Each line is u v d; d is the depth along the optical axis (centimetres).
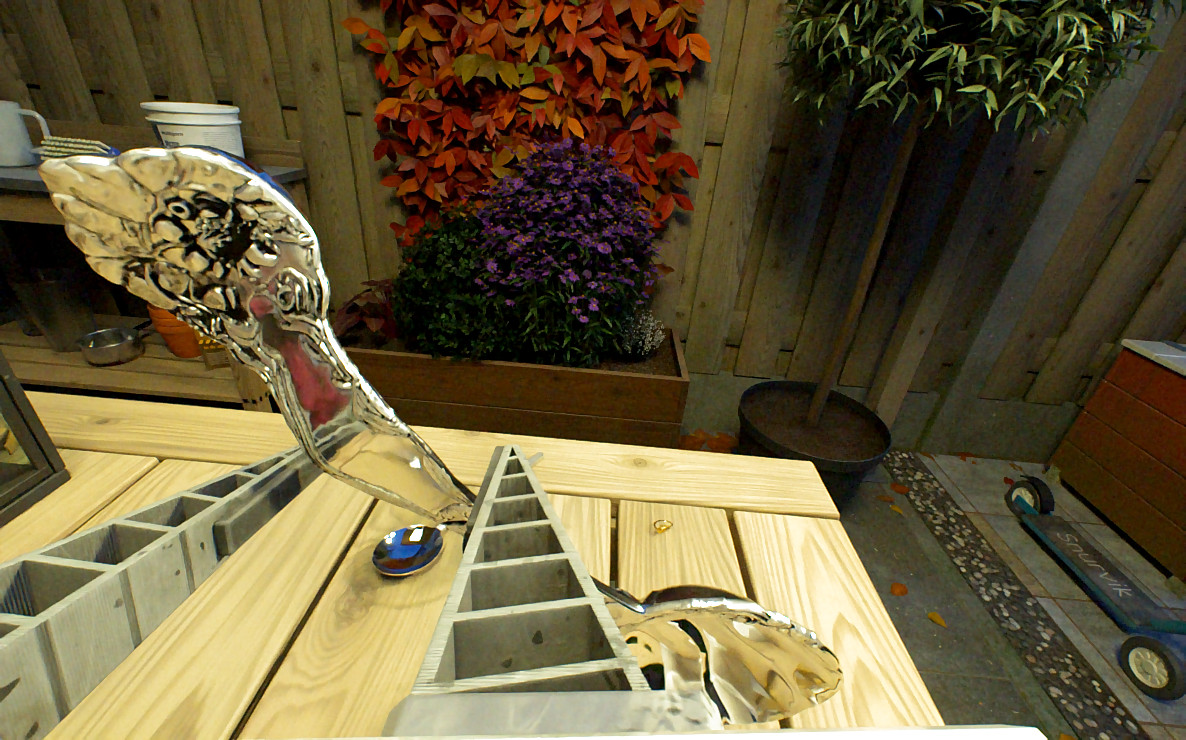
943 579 132.6
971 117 132.6
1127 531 146.4
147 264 8.4
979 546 143.6
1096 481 156.5
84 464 42.7
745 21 125.4
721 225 149.3
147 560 6.3
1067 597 129.9
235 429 48.2
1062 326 162.4
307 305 8.4
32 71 140.0
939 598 127.1
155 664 29.1
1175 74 125.9
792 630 13.3
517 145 133.6
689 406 181.2
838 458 122.6
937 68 89.5
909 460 177.5
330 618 32.3
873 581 130.2
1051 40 72.6
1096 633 121.1
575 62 124.3
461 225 126.6
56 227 159.9
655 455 49.5
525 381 131.7
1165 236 144.5
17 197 110.1
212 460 44.6
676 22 119.1
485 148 135.5
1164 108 129.5
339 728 26.9
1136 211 142.0
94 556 6.8
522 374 130.7
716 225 149.4
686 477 46.9
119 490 40.8
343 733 26.7
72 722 26.3
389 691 28.7
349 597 33.7
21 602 6.1
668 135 132.2
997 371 167.8
